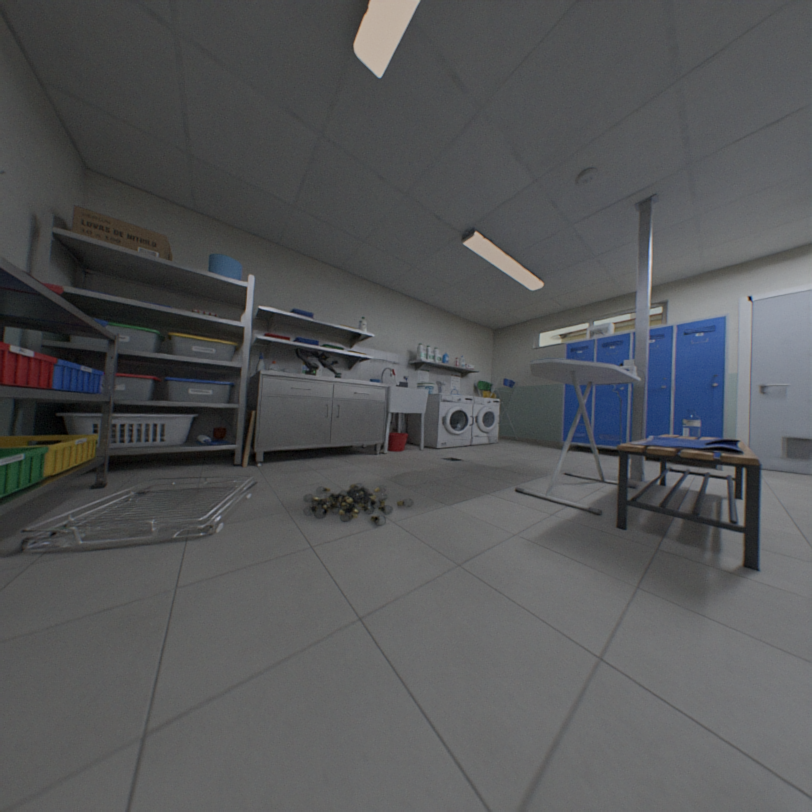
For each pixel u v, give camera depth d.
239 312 2.087
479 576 0.619
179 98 1.202
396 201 1.753
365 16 0.907
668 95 1.133
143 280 1.701
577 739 0.312
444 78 1.099
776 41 0.962
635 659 0.419
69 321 0.997
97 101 1.224
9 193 1.049
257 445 1.654
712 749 0.307
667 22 0.924
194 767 0.278
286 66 1.077
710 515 1.068
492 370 4.332
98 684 0.356
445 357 3.371
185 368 1.872
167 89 1.169
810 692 0.376
